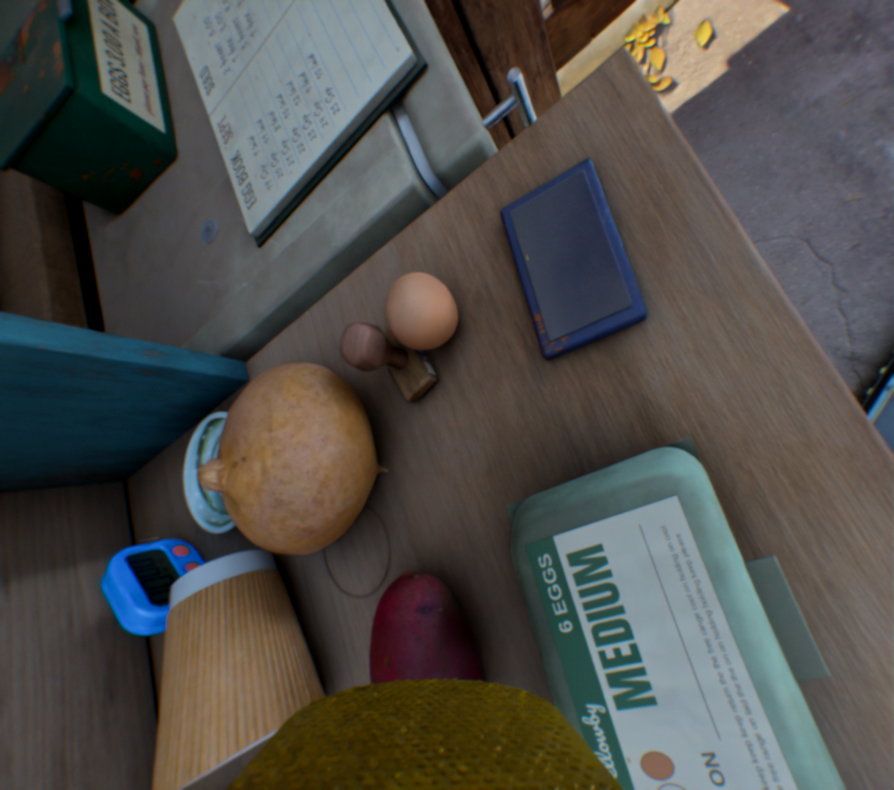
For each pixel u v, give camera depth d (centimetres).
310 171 35.8
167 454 42.8
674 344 23.5
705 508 16.5
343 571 32.0
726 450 22.0
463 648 22.6
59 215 54.2
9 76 42.6
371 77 33.1
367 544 31.3
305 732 12.5
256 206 37.8
